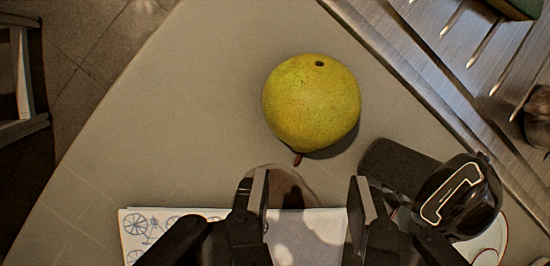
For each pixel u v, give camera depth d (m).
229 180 0.275
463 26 0.339
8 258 0.214
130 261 0.236
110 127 0.238
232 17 0.260
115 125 0.239
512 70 0.371
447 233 0.197
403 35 0.310
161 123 0.251
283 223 0.276
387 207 0.331
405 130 0.326
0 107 0.831
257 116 0.277
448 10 0.331
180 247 0.112
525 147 0.395
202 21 0.252
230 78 0.266
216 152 0.269
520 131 0.388
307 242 0.289
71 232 0.233
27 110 0.761
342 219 0.296
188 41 0.251
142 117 0.246
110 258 0.247
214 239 0.125
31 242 0.221
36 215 0.222
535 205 0.408
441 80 0.330
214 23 0.256
